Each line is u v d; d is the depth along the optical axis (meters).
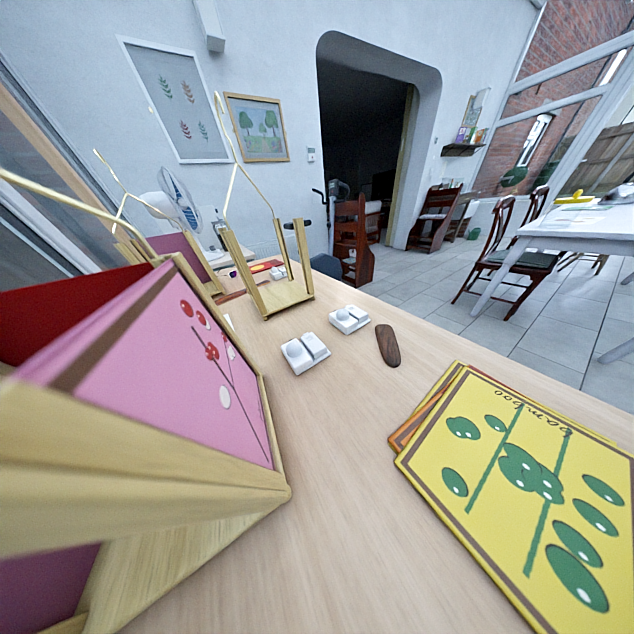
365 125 4.278
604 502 0.112
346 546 0.114
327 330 0.308
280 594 0.103
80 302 0.106
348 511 0.126
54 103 0.831
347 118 3.764
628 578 0.091
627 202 1.168
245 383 0.155
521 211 2.866
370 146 5.054
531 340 1.136
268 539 0.120
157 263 0.107
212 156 1.214
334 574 0.106
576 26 2.731
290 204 1.677
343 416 0.182
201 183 1.256
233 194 1.392
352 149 5.592
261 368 0.252
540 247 0.958
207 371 0.095
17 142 0.829
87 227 1.071
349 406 0.190
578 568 0.095
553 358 1.009
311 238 1.999
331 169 5.986
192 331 0.097
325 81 2.510
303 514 0.128
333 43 1.344
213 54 1.009
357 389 0.206
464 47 1.858
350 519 0.123
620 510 0.109
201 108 1.081
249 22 1.022
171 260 0.111
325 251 2.210
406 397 0.191
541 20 2.268
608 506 0.111
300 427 0.178
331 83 2.571
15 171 0.818
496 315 1.384
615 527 0.104
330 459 0.153
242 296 0.484
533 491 0.120
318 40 1.254
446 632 0.088
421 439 0.152
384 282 2.158
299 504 0.132
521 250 1.015
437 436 0.153
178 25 0.905
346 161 5.988
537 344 1.104
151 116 0.998
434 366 0.219
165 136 1.062
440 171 2.673
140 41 0.863
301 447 0.164
